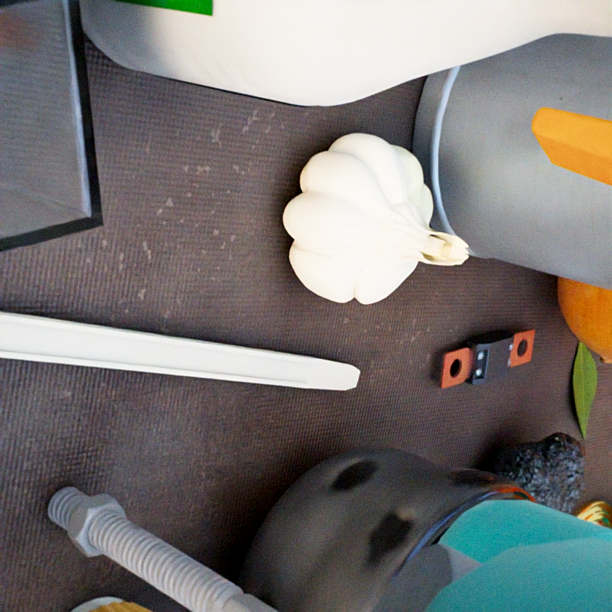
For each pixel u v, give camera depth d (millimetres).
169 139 371
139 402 390
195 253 391
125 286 373
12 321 337
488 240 458
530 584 52
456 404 530
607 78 406
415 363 499
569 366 597
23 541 370
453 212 458
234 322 413
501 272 529
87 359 362
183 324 395
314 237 399
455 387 526
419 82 453
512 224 439
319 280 409
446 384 509
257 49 283
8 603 373
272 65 284
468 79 441
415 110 455
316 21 272
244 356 413
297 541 407
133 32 314
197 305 398
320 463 438
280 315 429
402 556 380
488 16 259
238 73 298
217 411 418
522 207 430
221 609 322
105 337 365
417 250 397
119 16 314
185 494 418
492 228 449
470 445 548
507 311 541
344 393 469
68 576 388
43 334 347
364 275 410
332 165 400
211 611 322
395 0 263
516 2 255
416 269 482
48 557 380
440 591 58
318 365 444
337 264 404
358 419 480
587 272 434
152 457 401
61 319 358
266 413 438
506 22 259
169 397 399
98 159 353
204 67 305
